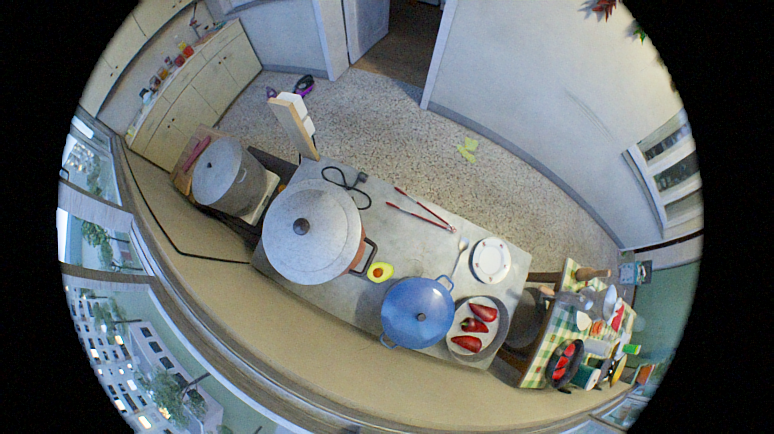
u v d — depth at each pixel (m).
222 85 1.310
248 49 1.300
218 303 0.337
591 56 0.355
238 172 0.675
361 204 0.743
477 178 1.446
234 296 0.418
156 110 0.729
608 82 0.382
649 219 0.646
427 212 0.740
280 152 1.470
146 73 0.517
